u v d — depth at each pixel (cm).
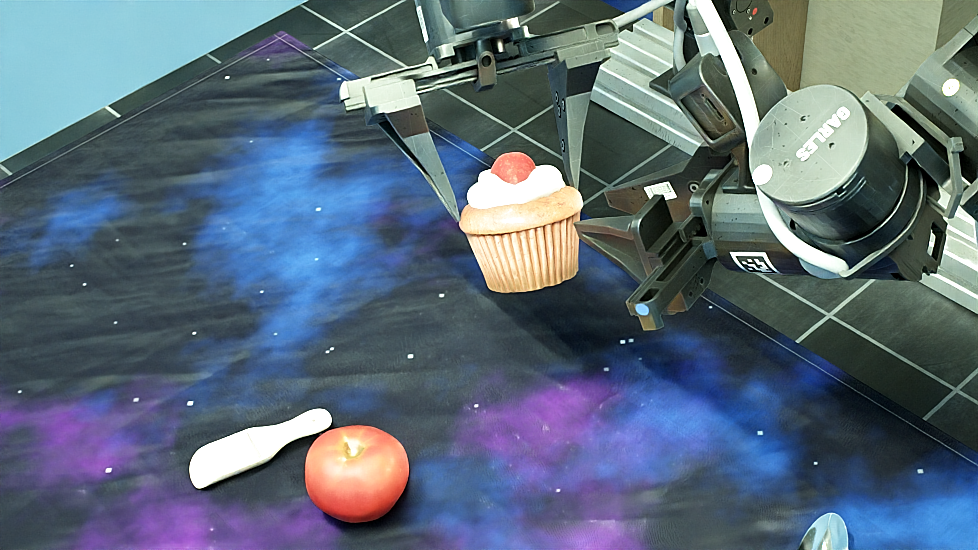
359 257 122.7
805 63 248.6
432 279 120.5
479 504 104.4
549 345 114.9
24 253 124.6
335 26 146.3
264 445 107.1
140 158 132.9
